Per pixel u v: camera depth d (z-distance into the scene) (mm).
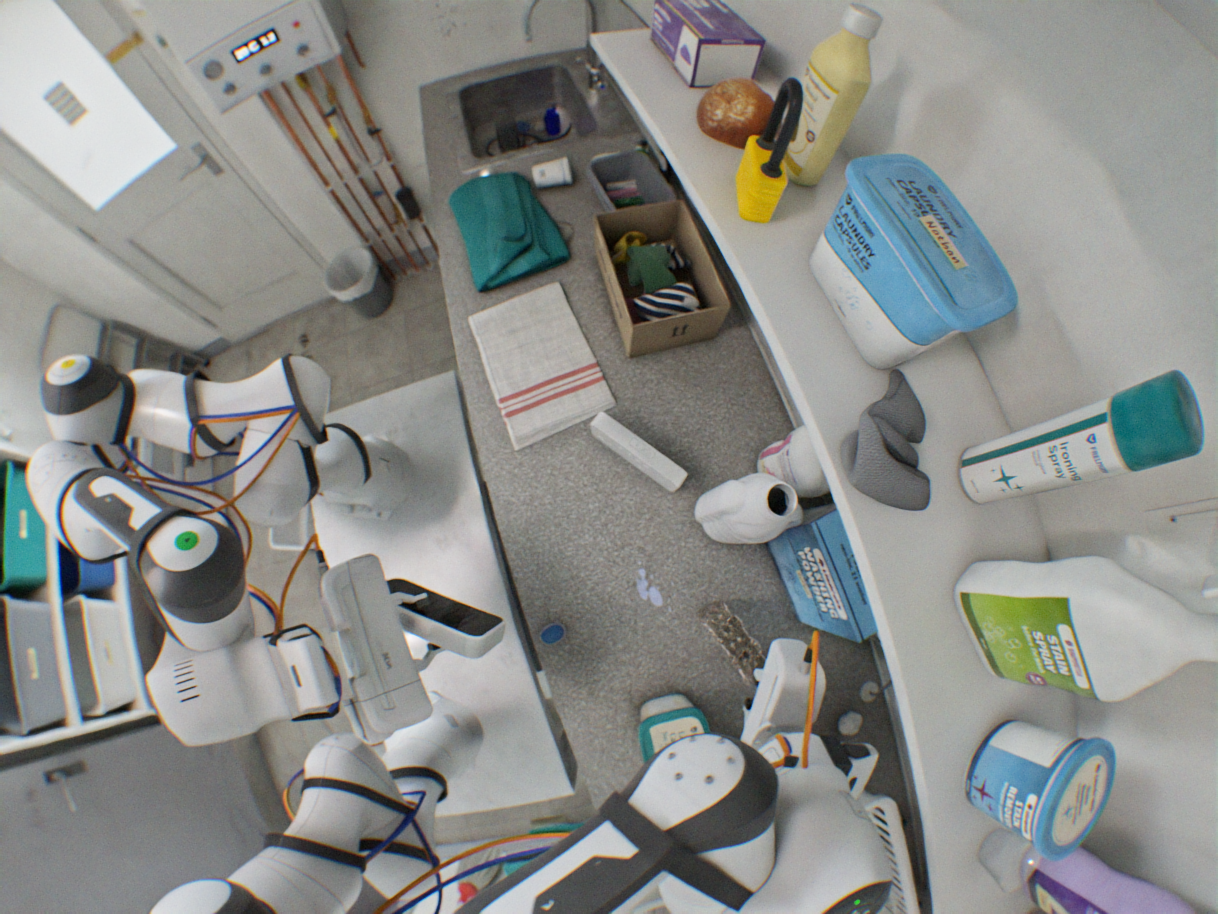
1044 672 203
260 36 559
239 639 299
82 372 289
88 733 602
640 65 470
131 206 868
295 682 286
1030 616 209
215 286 1453
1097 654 152
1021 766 195
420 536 807
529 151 991
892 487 288
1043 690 264
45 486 224
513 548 733
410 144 1322
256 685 266
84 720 561
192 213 1082
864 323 329
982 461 295
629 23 807
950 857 220
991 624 249
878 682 668
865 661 680
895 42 286
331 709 322
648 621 703
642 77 460
